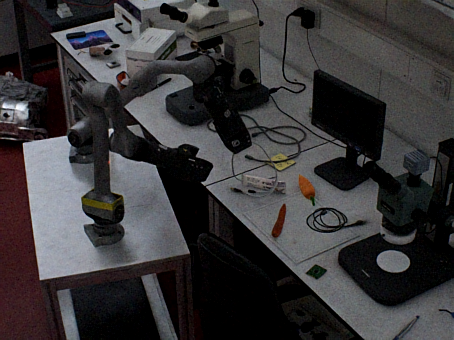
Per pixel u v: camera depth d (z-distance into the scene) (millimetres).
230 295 1863
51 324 2122
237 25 2776
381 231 2001
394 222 1925
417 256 2079
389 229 1964
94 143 2054
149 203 2334
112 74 3192
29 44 4985
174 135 2750
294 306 2365
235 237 3388
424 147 2596
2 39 4866
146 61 3093
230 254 1777
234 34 2786
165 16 3414
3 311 2999
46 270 2066
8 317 2969
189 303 2221
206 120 2838
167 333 2693
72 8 3792
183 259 2137
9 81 4279
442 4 1879
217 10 2686
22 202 3667
